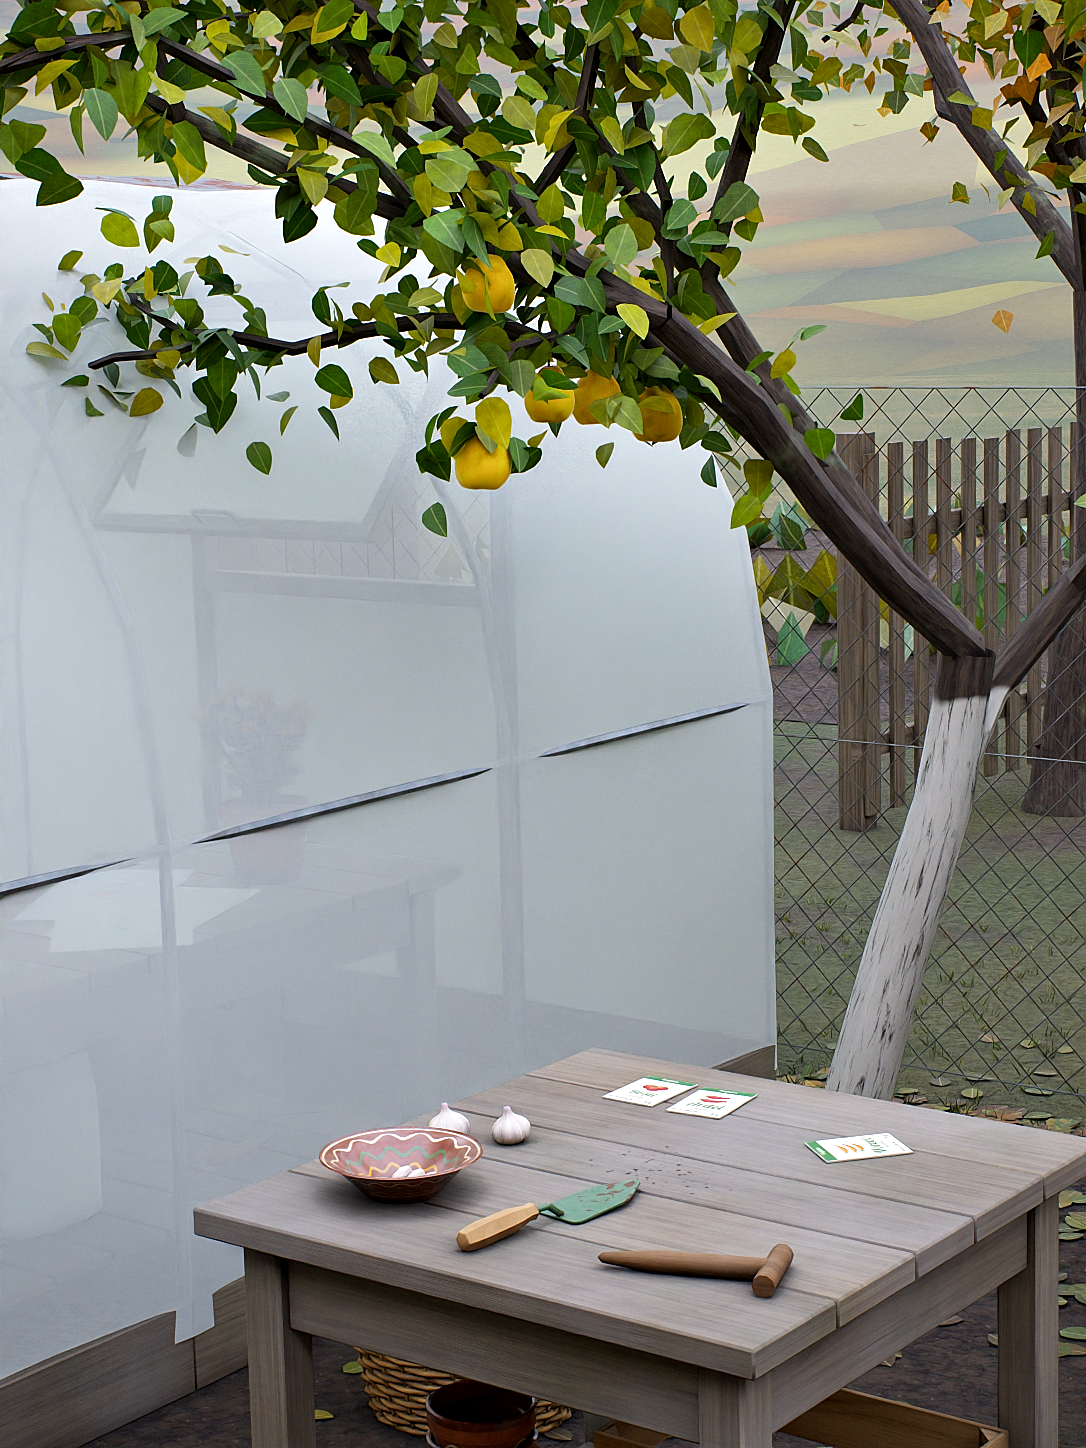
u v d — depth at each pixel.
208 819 4.497
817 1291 2.914
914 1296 3.143
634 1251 2.988
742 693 5.792
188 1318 4.528
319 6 4.280
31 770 4.215
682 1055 5.735
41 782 4.228
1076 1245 5.146
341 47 4.600
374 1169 3.302
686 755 5.656
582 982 5.402
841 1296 2.899
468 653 5.076
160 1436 4.386
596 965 5.443
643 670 5.542
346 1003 4.834
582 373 4.411
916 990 5.138
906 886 5.059
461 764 5.038
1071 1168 3.332
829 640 12.581
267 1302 3.234
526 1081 3.713
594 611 5.422
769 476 4.653
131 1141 4.408
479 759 5.073
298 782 4.697
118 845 4.330
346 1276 3.169
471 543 5.133
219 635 4.566
